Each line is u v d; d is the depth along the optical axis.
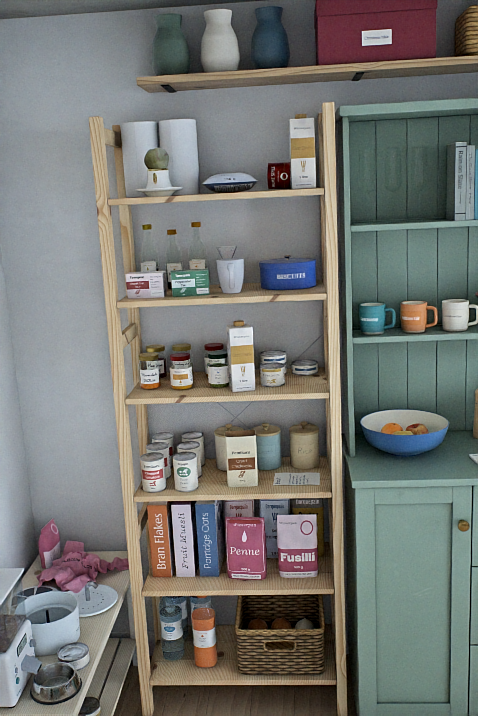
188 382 2.401
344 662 2.482
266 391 2.336
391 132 2.411
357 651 2.383
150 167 2.239
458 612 2.308
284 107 2.449
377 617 2.339
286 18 2.389
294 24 2.391
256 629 2.514
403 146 2.418
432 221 2.316
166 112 2.476
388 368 2.582
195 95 2.458
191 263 2.458
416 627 2.338
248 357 2.325
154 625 2.830
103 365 2.683
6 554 2.566
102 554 2.791
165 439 2.609
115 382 2.318
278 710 2.581
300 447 2.543
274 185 2.361
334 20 2.208
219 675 2.558
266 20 2.284
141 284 2.313
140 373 2.426
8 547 2.586
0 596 1.919
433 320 2.536
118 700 2.675
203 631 2.568
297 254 2.552
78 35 2.440
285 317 2.602
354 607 2.442
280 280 2.330
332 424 2.303
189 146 2.327
